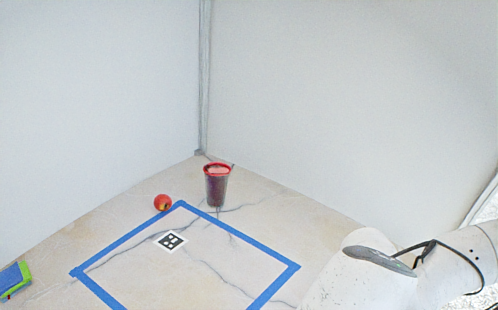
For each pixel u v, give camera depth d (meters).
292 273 1.007
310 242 1.099
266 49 0.958
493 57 0.625
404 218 1.032
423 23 0.661
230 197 1.253
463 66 0.660
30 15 0.645
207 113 1.326
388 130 0.880
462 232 0.447
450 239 0.451
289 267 1.023
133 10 0.814
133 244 1.082
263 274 1.003
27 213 0.991
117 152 1.138
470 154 0.756
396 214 1.046
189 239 1.097
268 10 0.861
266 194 1.273
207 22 1.004
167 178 1.340
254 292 0.959
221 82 1.172
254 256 1.050
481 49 0.629
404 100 0.789
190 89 1.202
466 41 0.636
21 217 0.980
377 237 0.534
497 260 0.412
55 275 0.997
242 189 1.291
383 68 0.771
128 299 0.939
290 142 1.165
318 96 0.963
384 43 0.731
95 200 1.195
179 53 1.042
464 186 0.816
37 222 1.043
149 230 1.126
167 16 0.905
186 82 1.162
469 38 0.631
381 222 1.110
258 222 1.159
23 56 0.684
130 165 1.226
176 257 1.044
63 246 1.081
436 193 0.893
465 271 0.431
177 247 1.072
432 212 0.941
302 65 0.921
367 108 0.880
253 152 1.314
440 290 0.444
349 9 0.732
